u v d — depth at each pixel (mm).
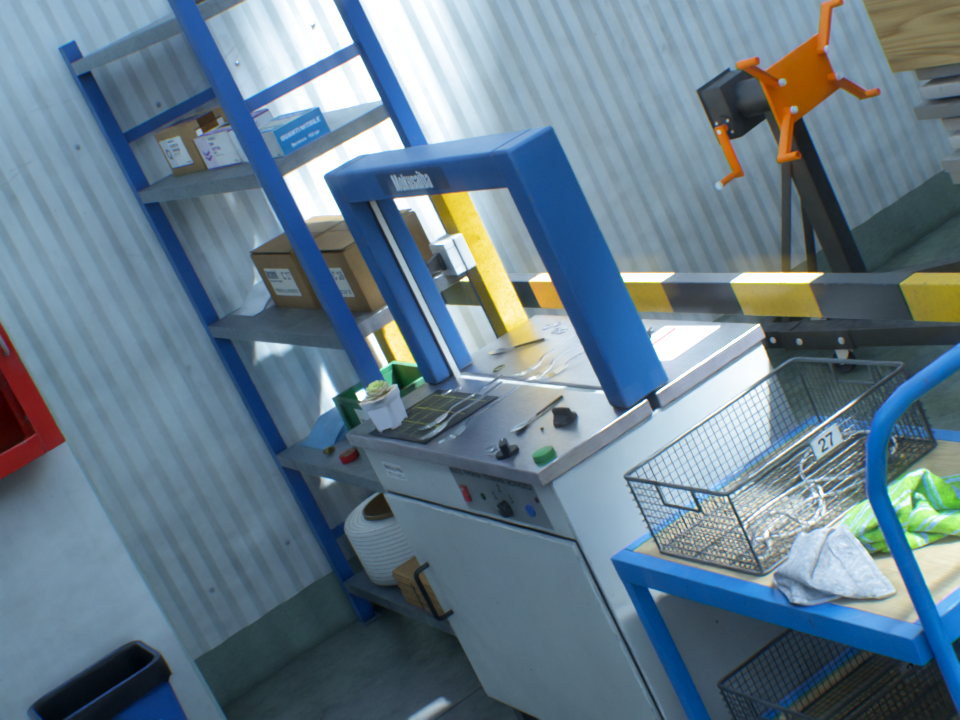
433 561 3783
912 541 2580
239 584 4937
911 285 2894
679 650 3196
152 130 4723
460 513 3505
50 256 4670
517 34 5245
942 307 2855
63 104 4675
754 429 3248
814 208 5091
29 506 4273
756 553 2792
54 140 4662
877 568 2554
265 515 4970
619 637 3156
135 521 4803
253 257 4547
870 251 5850
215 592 4915
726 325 3314
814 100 4970
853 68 5796
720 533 2940
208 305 4793
